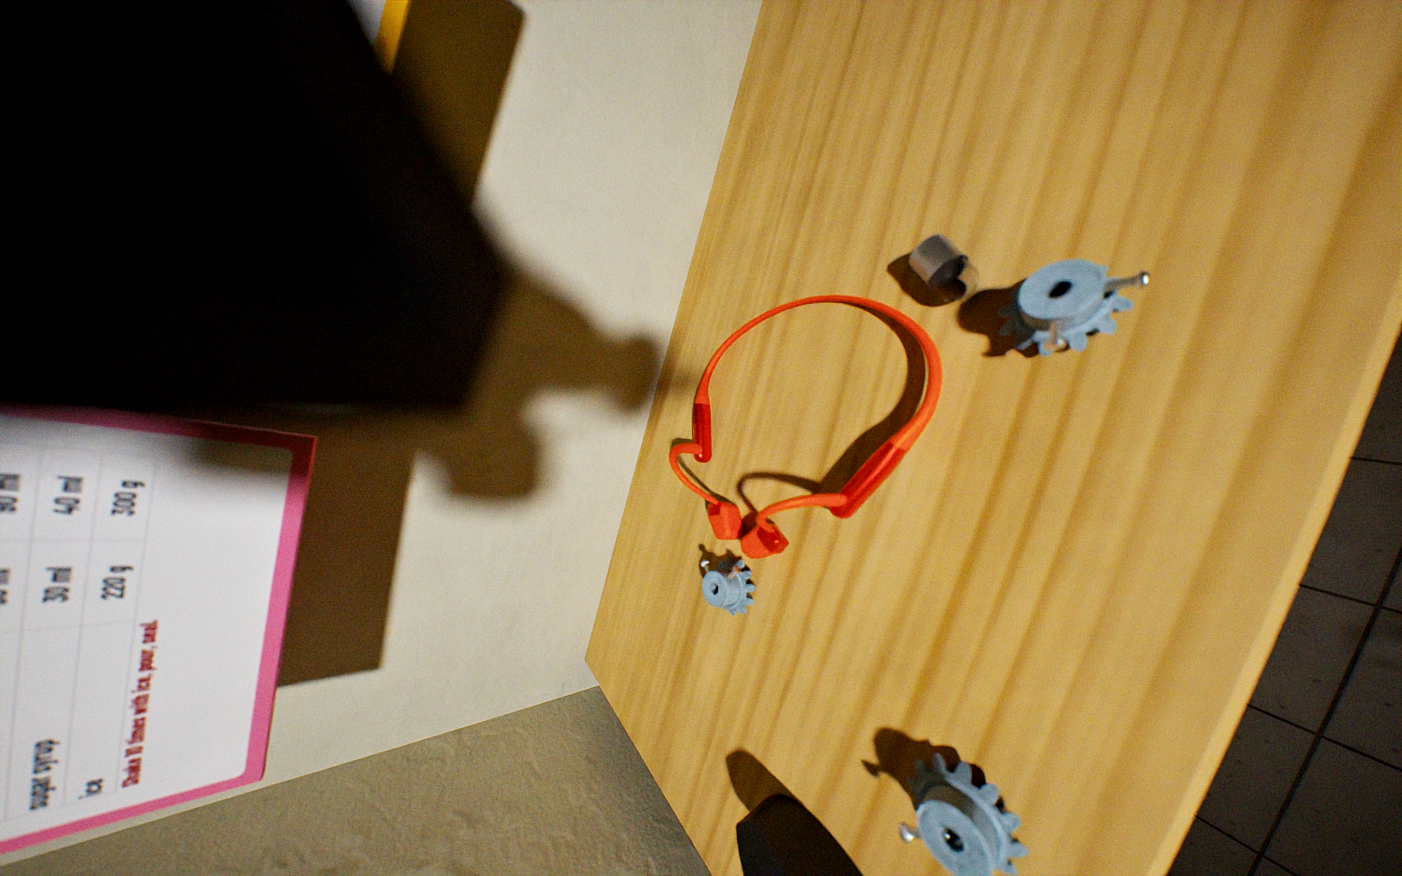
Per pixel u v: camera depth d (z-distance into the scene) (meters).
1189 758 0.084
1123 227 0.108
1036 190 0.126
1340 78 0.081
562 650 0.305
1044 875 0.098
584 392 0.263
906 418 0.150
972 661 0.120
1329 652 0.433
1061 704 0.102
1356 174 0.078
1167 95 0.104
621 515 0.311
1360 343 0.075
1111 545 0.100
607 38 0.214
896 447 0.136
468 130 0.184
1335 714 0.423
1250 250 0.089
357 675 0.210
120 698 0.113
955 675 0.123
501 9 0.179
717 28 0.258
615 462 0.294
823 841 0.140
